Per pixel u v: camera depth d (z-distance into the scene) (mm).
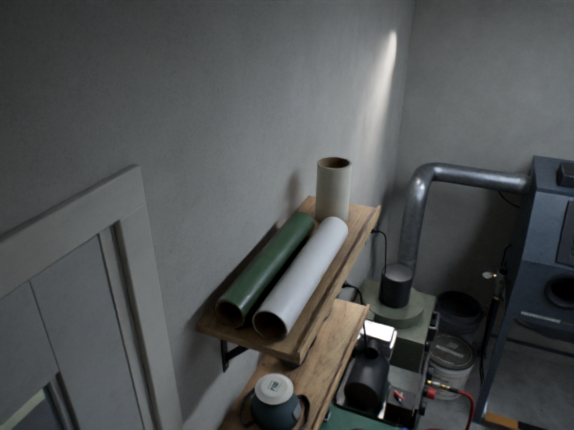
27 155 487
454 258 3024
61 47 499
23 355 532
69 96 522
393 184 2965
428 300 2372
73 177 551
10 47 445
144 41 618
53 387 598
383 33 1906
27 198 497
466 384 2908
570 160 2389
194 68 735
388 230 3129
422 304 2252
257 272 945
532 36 2298
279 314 832
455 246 2983
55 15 484
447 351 2770
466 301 3076
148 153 672
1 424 530
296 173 1266
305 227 1127
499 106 2507
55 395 604
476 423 2654
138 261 677
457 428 2630
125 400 735
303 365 1280
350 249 1136
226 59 819
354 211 1308
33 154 494
